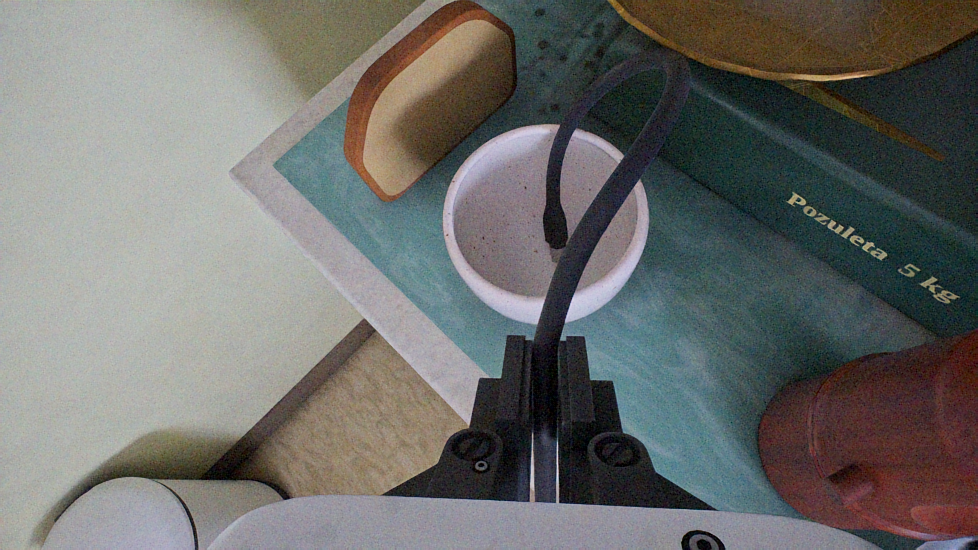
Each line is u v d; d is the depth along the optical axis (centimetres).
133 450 86.8
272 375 103.7
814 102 23.6
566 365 13.8
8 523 76.4
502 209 29.0
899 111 22.9
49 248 55.0
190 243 68.3
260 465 115.9
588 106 22.9
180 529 77.6
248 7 54.2
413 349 29.8
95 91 48.8
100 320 65.6
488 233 28.8
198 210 65.9
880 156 22.3
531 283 28.9
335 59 66.4
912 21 19.1
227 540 7.6
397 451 113.2
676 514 7.6
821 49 19.2
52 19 43.0
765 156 24.9
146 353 75.0
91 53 46.6
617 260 26.6
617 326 28.4
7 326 57.1
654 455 26.0
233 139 63.0
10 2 40.5
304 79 64.9
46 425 69.9
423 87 27.6
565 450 12.0
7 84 43.6
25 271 54.7
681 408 26.6
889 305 26.9
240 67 57.8
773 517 7.5
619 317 28.6
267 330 92.9
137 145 54.9
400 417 115.6
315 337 106.4
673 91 15.3
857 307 27.1
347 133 27.3
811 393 21.8
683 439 26.1
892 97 23.2
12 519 76.5
